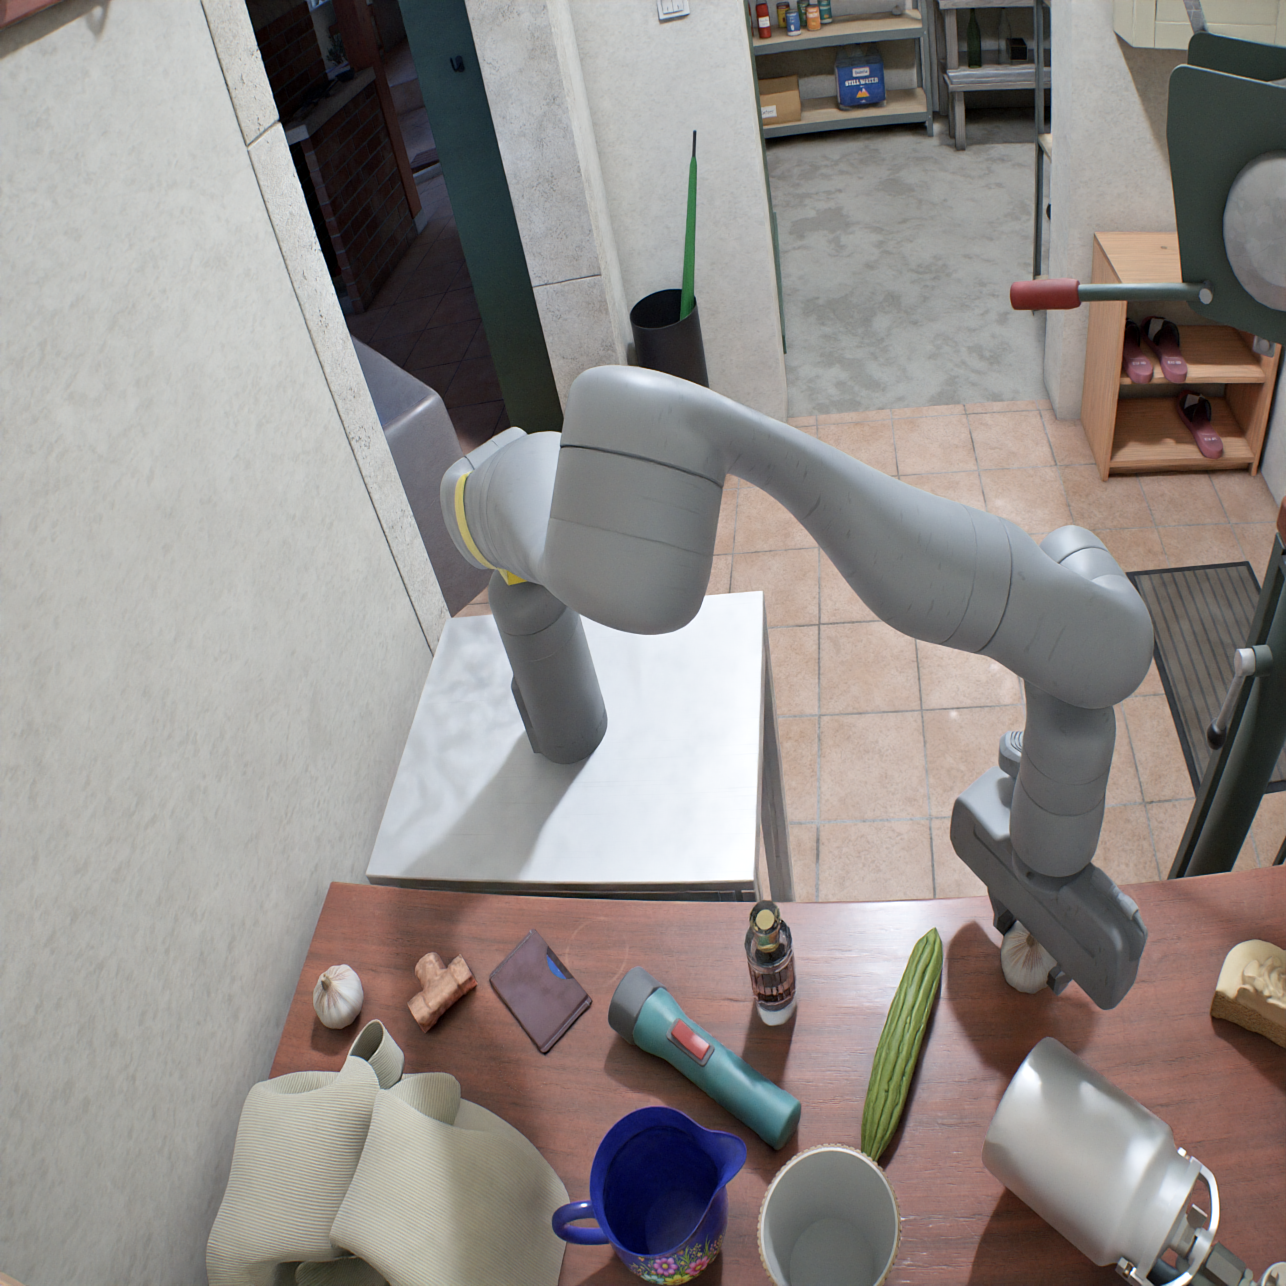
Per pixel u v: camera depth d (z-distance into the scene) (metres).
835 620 2.160
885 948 0.758
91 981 0.602
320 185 3.799
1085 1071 0.529
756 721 0.977
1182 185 0.571
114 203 0.648
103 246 0.638
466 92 2.210
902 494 0.457
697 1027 0.716
